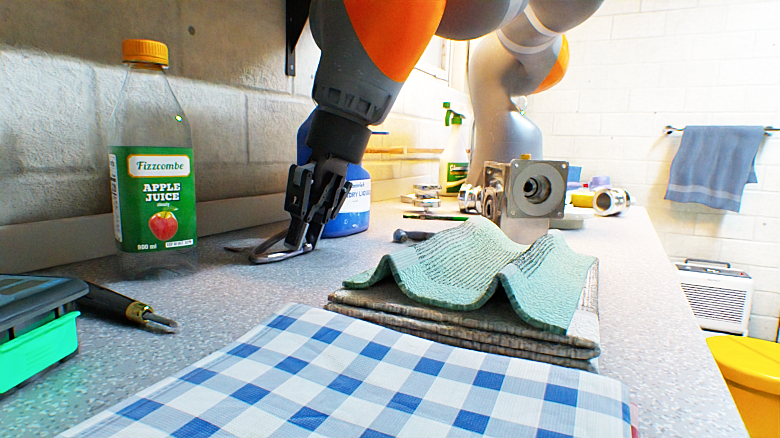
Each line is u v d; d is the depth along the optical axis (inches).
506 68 43.75
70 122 20.57
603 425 8.65
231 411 8.74
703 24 88.96
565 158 103.70
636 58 94.74
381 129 47.17
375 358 11.09
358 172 28.51
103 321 14.25
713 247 93.60
